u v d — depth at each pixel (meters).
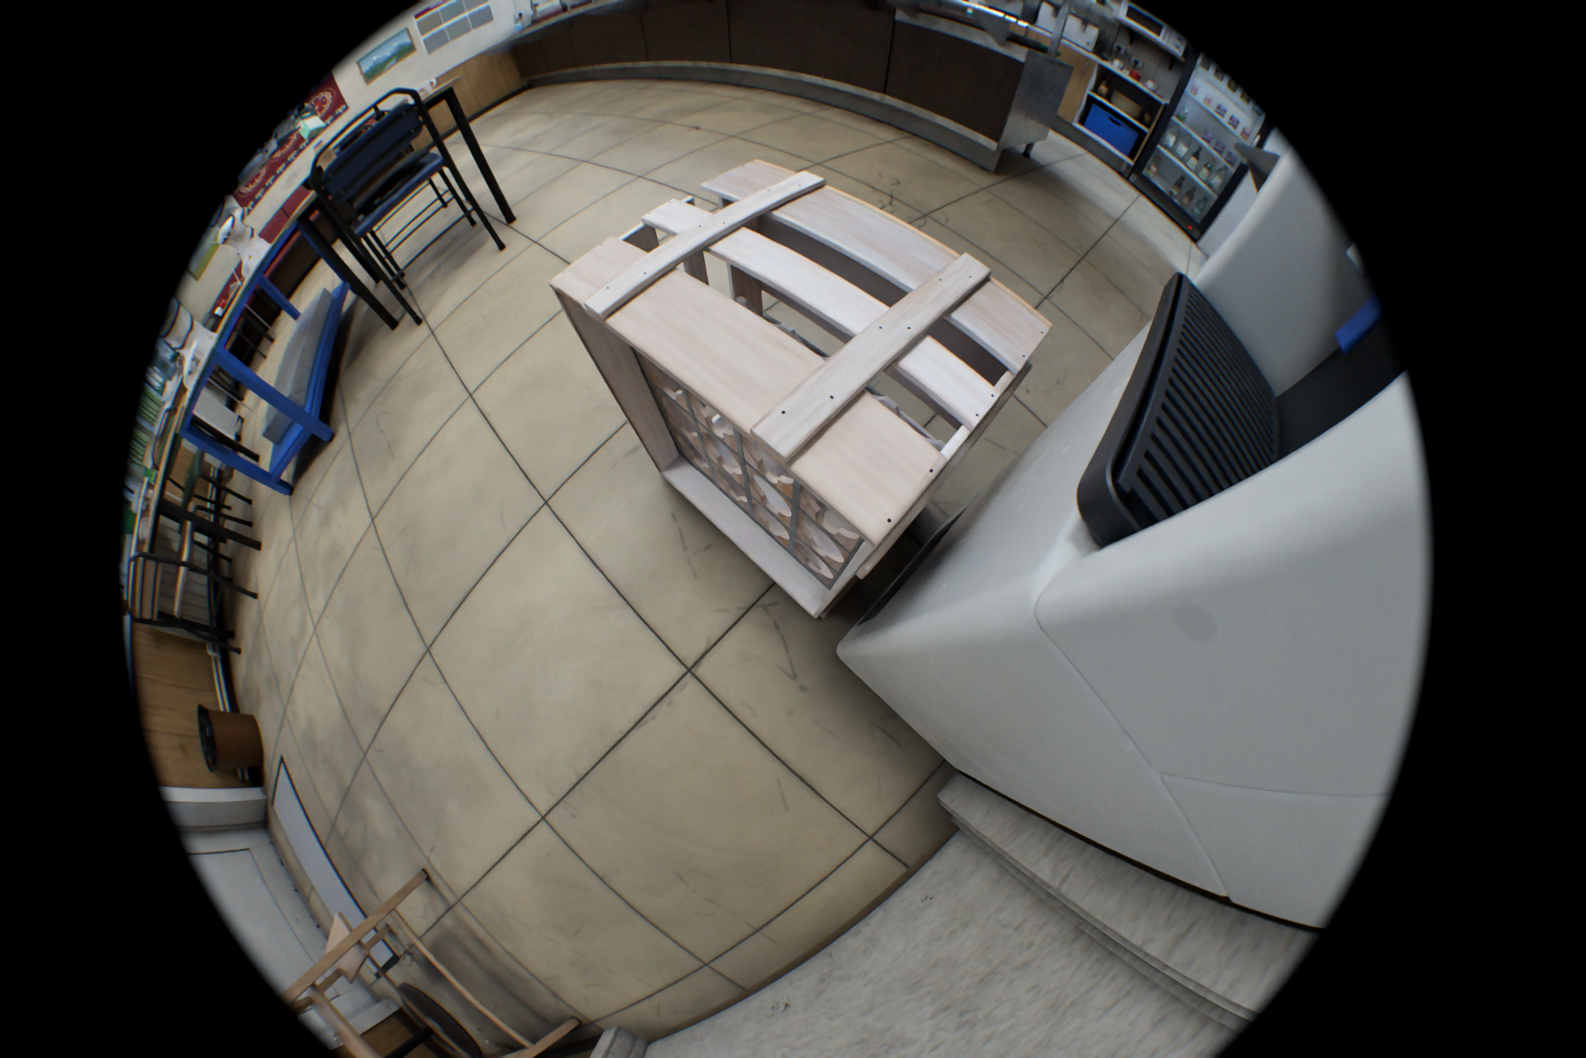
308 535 0.830
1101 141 1.207
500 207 0.989
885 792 0.708
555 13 0.789
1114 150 1.191
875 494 0.285
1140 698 0.108
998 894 0.443
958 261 0.328
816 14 0.698
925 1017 0.308
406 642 0.764
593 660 0.762
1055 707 0.173
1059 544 0.149
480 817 0.684
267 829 0.542
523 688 0.749
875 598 0.783
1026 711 0.209
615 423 0.864
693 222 0.351
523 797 0.700
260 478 0.676
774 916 0.653
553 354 0.913
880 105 1.129
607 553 0.804
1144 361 0.132
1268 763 0.054
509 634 0.771
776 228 0.475
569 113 1.408
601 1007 0.573
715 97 1.322
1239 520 0.051
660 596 0.787
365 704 0.726
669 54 1.199
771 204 0.346
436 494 0.840
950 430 0.855
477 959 0.579
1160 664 0.090
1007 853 0.425
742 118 1.224
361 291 0.749
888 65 0.857
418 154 0.672
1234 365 0.129
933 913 0.515
